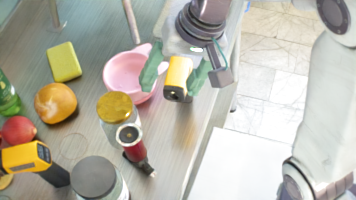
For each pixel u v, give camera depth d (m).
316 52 0.396
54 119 0.978
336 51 0.364
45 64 1.103
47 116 0.972
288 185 0.565
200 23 0.585
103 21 1.165
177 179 0.912
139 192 0.903
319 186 0.524
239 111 1.888
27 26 1.181
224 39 0.626
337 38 0.341
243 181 0.941
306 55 2.020
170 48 0.613
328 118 0.430
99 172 0.768
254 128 1.839
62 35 1.151
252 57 2.036
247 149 0.981
